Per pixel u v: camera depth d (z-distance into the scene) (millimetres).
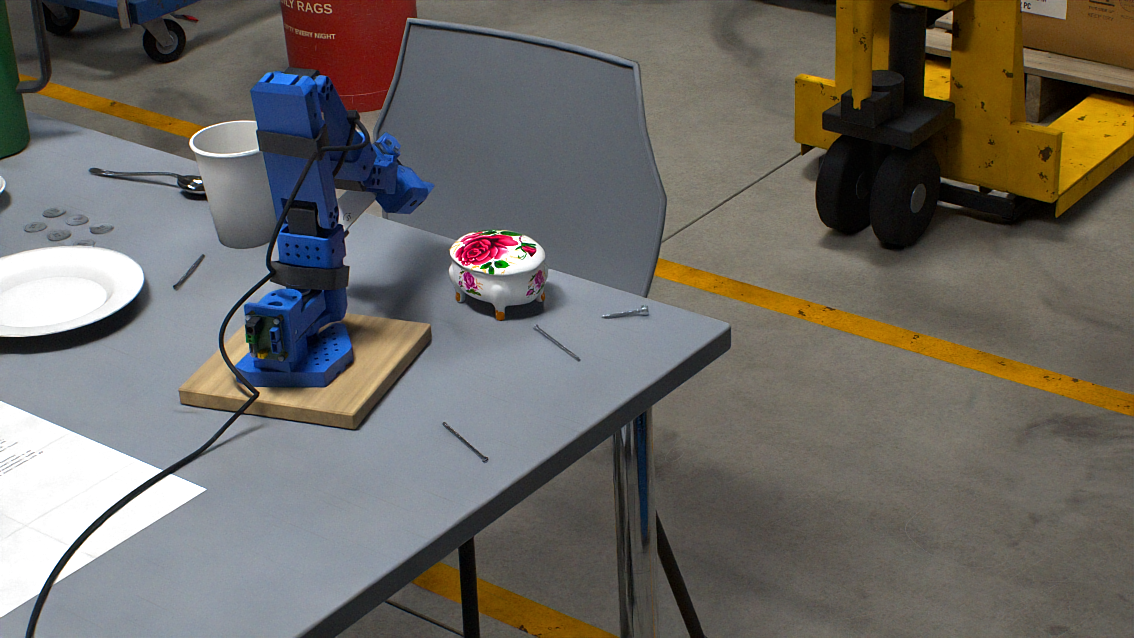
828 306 3497
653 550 2001
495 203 2511
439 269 2040
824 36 4639
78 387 1863
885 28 3722
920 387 3243
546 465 1722
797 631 2701
